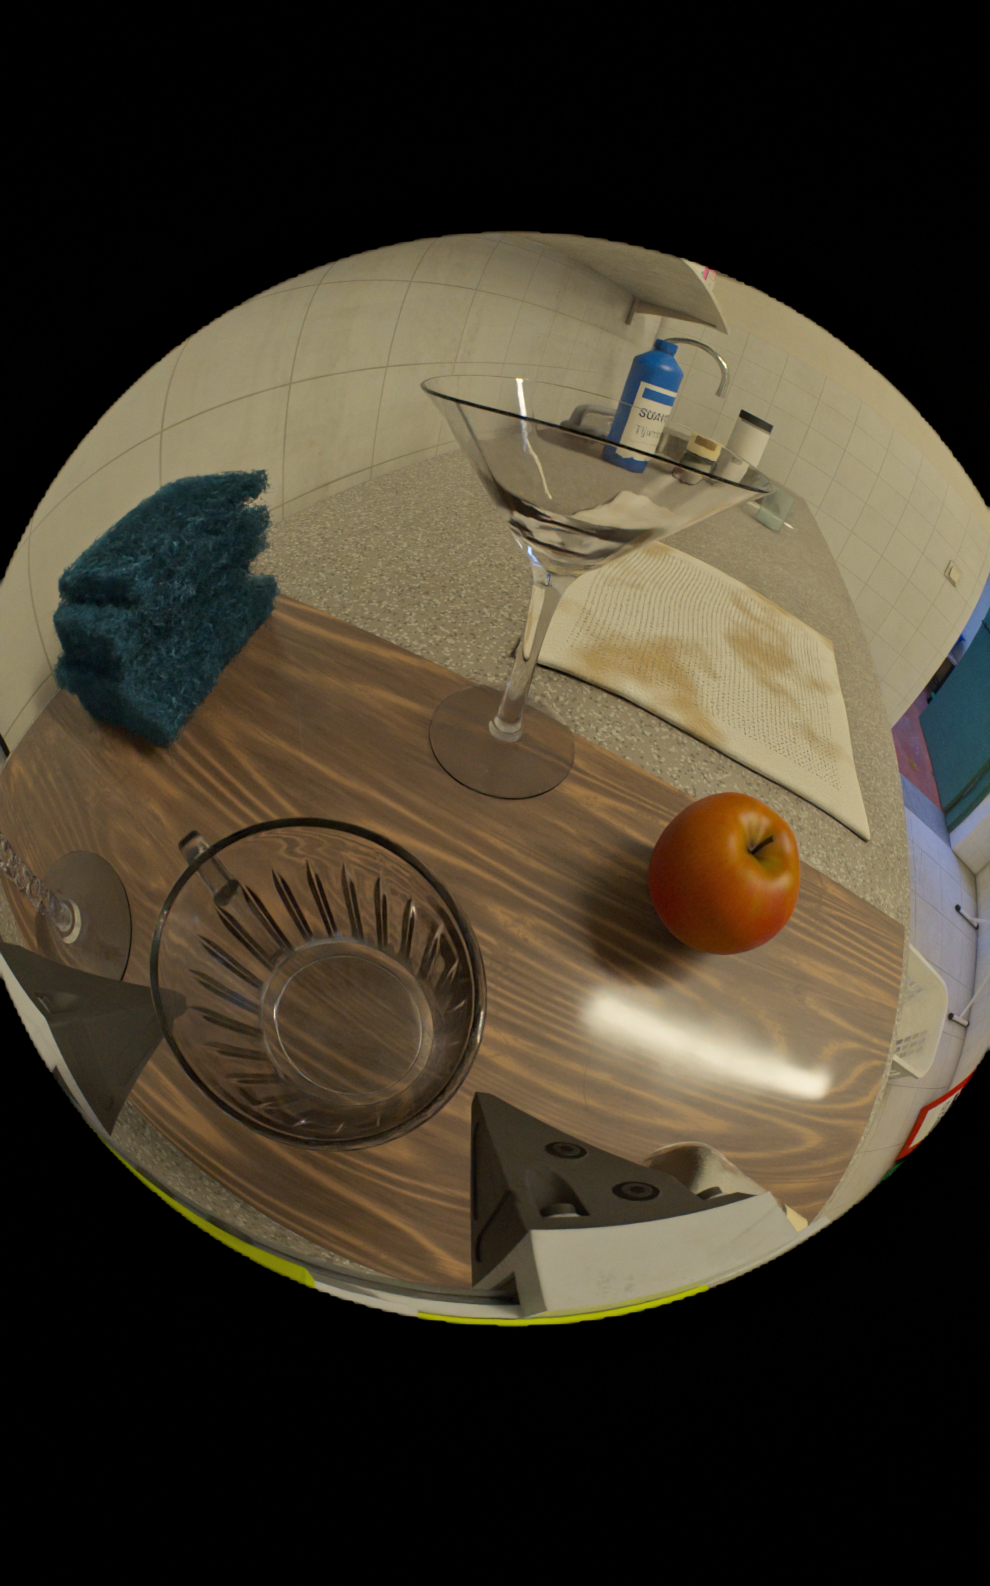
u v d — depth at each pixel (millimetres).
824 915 234
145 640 158
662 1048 178
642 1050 177
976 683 1711
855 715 376
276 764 221
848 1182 680
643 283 450
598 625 339
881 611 1334
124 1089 54
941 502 816
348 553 345
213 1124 117
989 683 1547
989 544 701
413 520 395
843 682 407
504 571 365
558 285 449
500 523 420
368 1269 90
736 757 291
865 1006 201
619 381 1036
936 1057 995
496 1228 52
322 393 337
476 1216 64
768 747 303
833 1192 119
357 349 319
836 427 932
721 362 693
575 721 282
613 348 837
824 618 496
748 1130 155
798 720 334
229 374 213
